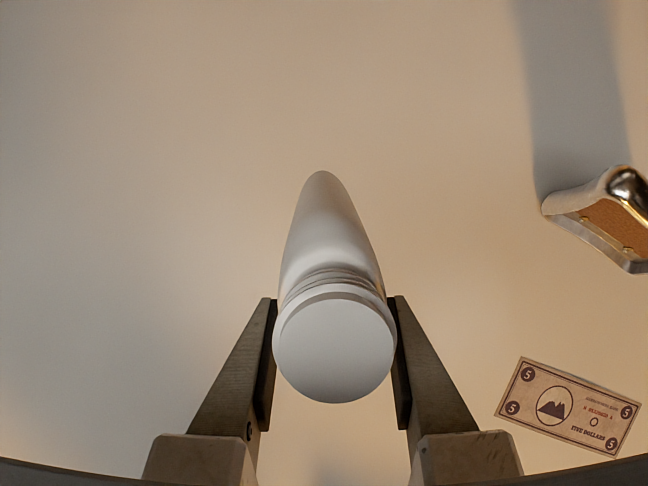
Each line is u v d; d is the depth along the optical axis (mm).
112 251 458
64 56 484
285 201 431
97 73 474
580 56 394
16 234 481
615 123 386
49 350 466
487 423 392
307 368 77
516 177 400
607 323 380
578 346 383
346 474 410
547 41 400
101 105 470
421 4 421
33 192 479
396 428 405
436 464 62
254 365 85
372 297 79
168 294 445
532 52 402
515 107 403
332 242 97
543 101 399
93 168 467
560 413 381
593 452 374
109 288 456
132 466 444
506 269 397
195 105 451
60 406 461
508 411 390
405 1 423
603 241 370
